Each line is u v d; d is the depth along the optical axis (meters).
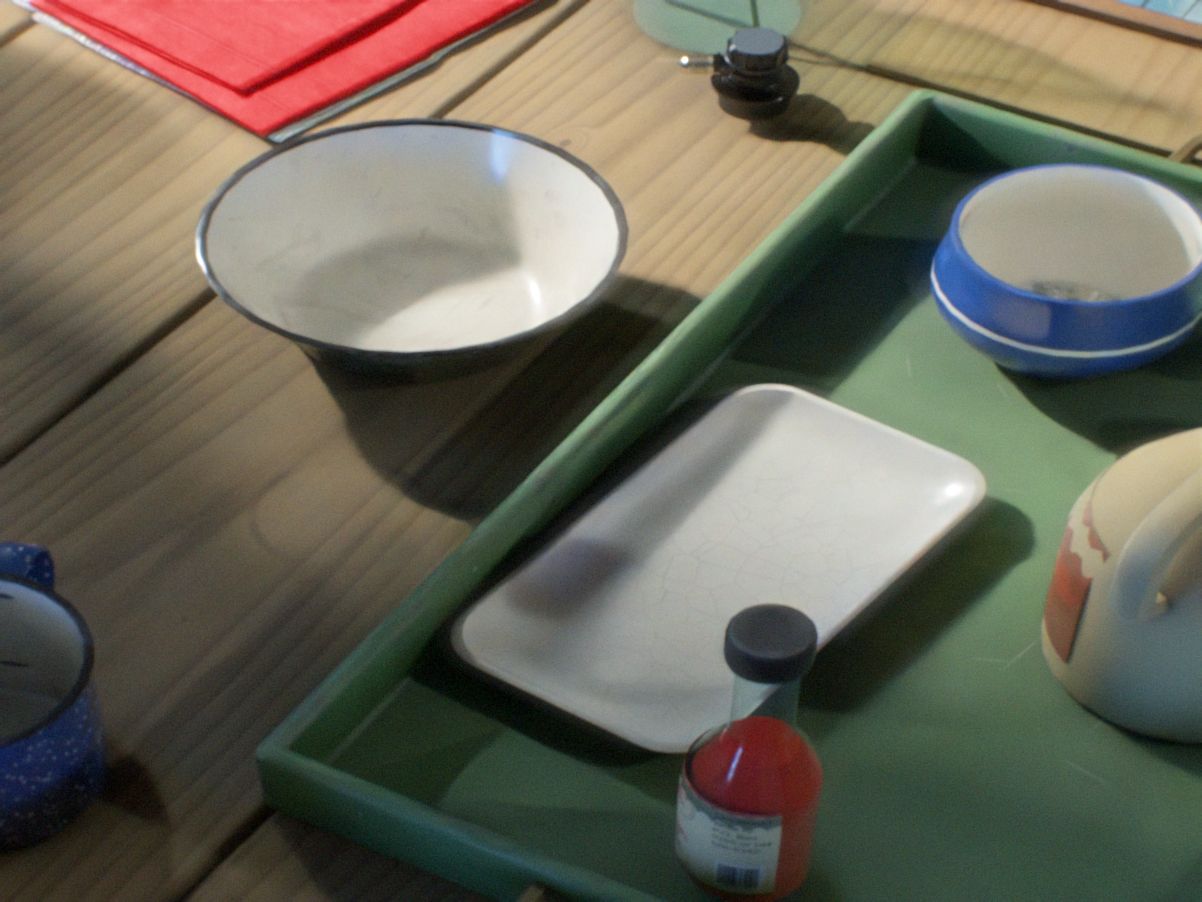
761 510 1.076
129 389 1.136
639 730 0.998
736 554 1.061
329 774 0.955
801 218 1.154
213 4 1.292
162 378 1.141
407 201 1.189
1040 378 1.127
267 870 0.973
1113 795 0.990
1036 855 0.972
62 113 1.257
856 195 1.189
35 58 1.284
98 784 0.987
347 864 0.975
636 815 0.983
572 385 1.139
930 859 0.971
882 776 0.996
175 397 1.133
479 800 0.987
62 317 1.165
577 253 1.155
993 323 1.092
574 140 1.246
